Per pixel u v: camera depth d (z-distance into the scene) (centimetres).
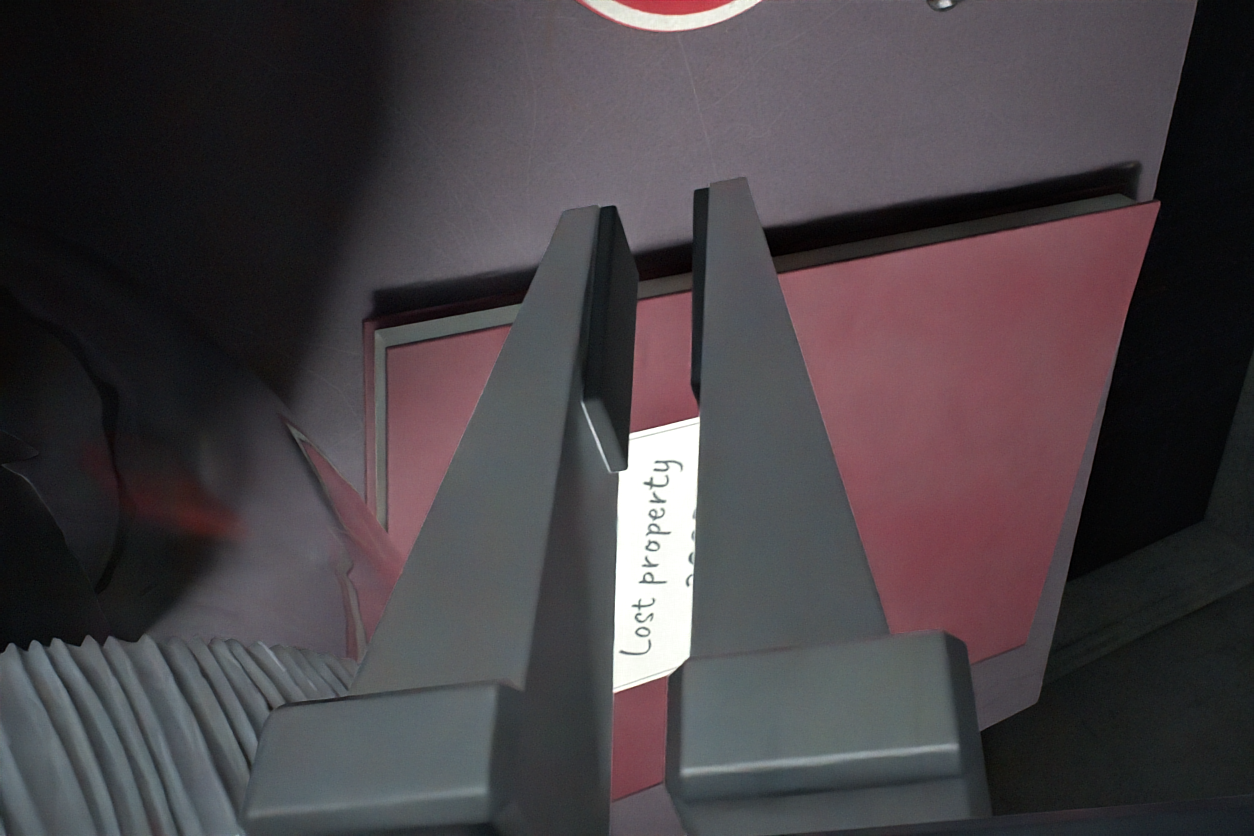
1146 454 238.7
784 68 42.4
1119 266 52.7
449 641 11.5
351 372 39.9
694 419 45.2
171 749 14.9
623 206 41.9
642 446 44.6
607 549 14.2
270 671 17.3
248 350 37.9
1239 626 240.1
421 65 36.3
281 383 38.9
